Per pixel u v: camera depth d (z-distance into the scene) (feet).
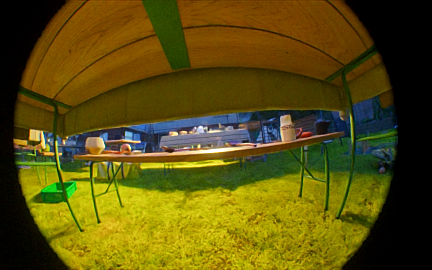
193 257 0.750
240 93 0.984
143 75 0.889
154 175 5.226
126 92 0.991
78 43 0.254
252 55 0.753
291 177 2.769
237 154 1.048
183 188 3.320
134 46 0.531
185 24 0.457
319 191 1.379
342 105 0.925
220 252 0.851
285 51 0.633
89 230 0.684
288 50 0.612
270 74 0.964
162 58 0.730
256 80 0.963
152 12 0.319
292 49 0.587
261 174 3.947
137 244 0.835
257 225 1.214
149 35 0.483
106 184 3.119
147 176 4.884
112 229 0.979
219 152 1.062
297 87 0.966
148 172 5.926
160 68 0.849
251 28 0.488
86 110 0.991
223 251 0.860
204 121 32.305
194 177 4.682
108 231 0.909
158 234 1.168
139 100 0.988
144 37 0.499
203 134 6.394
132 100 0.995
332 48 0.368
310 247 0.429
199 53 0.737
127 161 1.099
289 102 0.976
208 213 1.808
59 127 0.916
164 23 0.415
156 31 0.459
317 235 0.518
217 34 0.555
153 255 0.725
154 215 1.695
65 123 1.011
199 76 0.976
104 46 0.414
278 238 0.808
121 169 4.040
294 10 0.245
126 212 1.634
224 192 2.859
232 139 6.302
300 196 1.565
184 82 0.978
